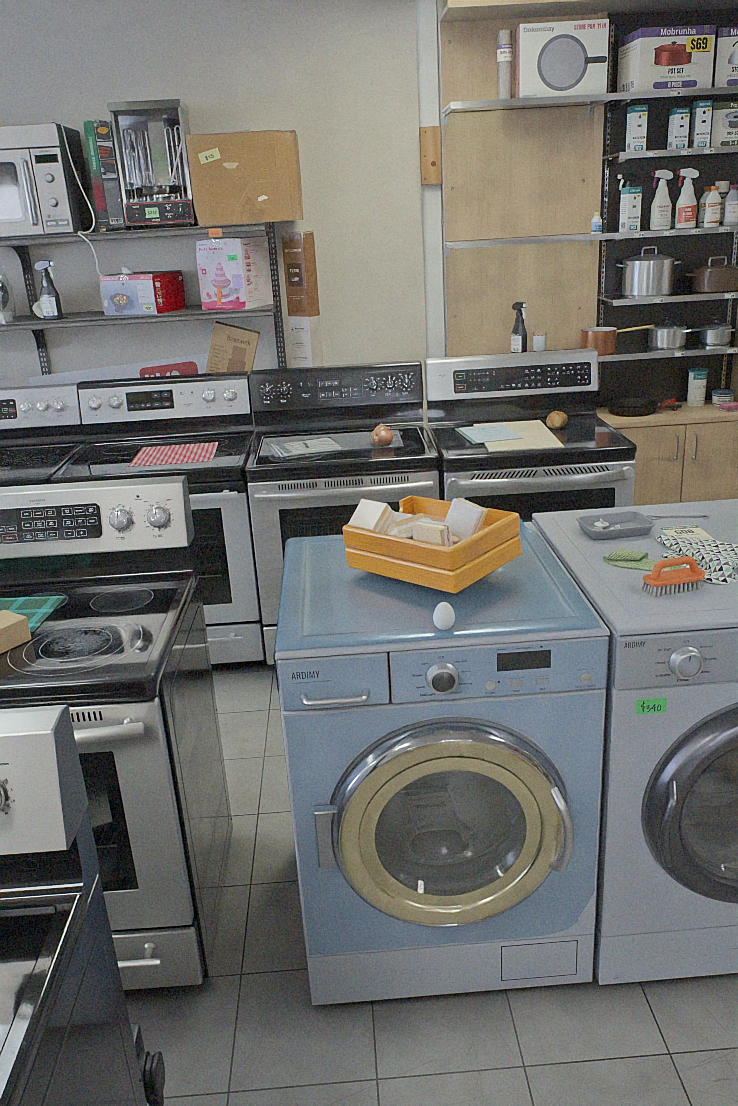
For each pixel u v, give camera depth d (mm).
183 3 4039
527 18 4041
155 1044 2088
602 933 2088
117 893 2061
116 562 2386
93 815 2209
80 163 4142
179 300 4283
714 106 4036
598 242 4364
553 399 3933
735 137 4082
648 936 2101
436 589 2041
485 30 4049
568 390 3892
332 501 3487
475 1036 2061
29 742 1185
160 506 2311
